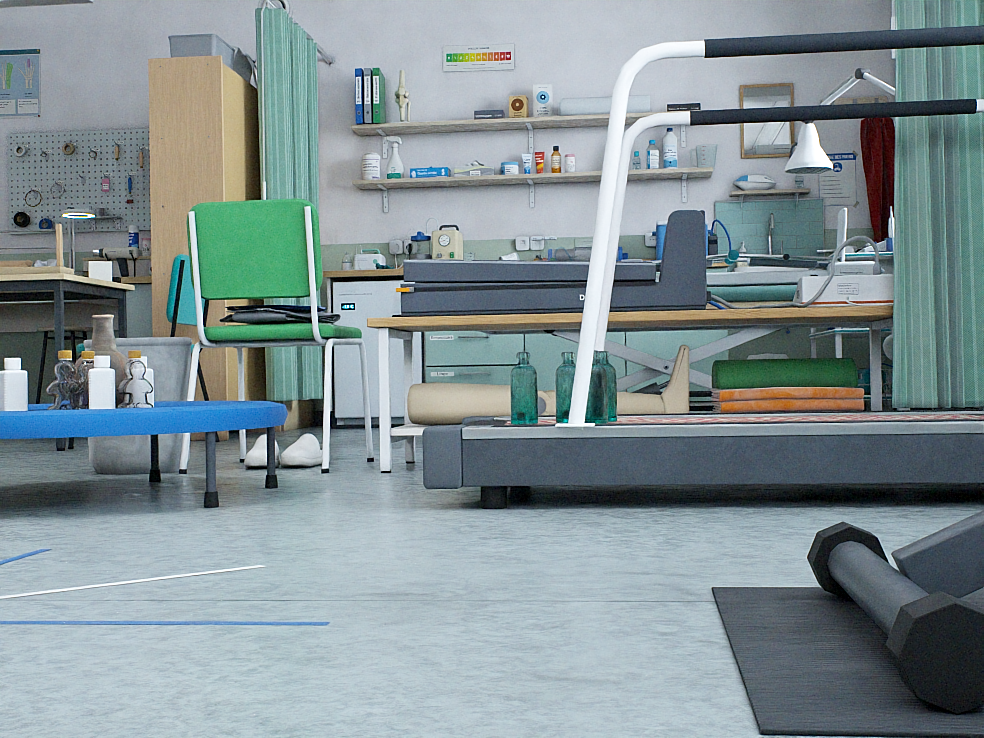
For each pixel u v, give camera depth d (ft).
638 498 9.394
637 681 3.833
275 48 20.712
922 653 3.363
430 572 6.029
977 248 11.395
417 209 24.602
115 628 4.807
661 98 24.079
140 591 5.641
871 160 23.365
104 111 25.353
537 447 8.711
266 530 7.823
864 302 12.043
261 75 20.642
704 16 24.000
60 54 25.470
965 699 3.349
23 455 16.490
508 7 24.433
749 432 8.541
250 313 13.026
